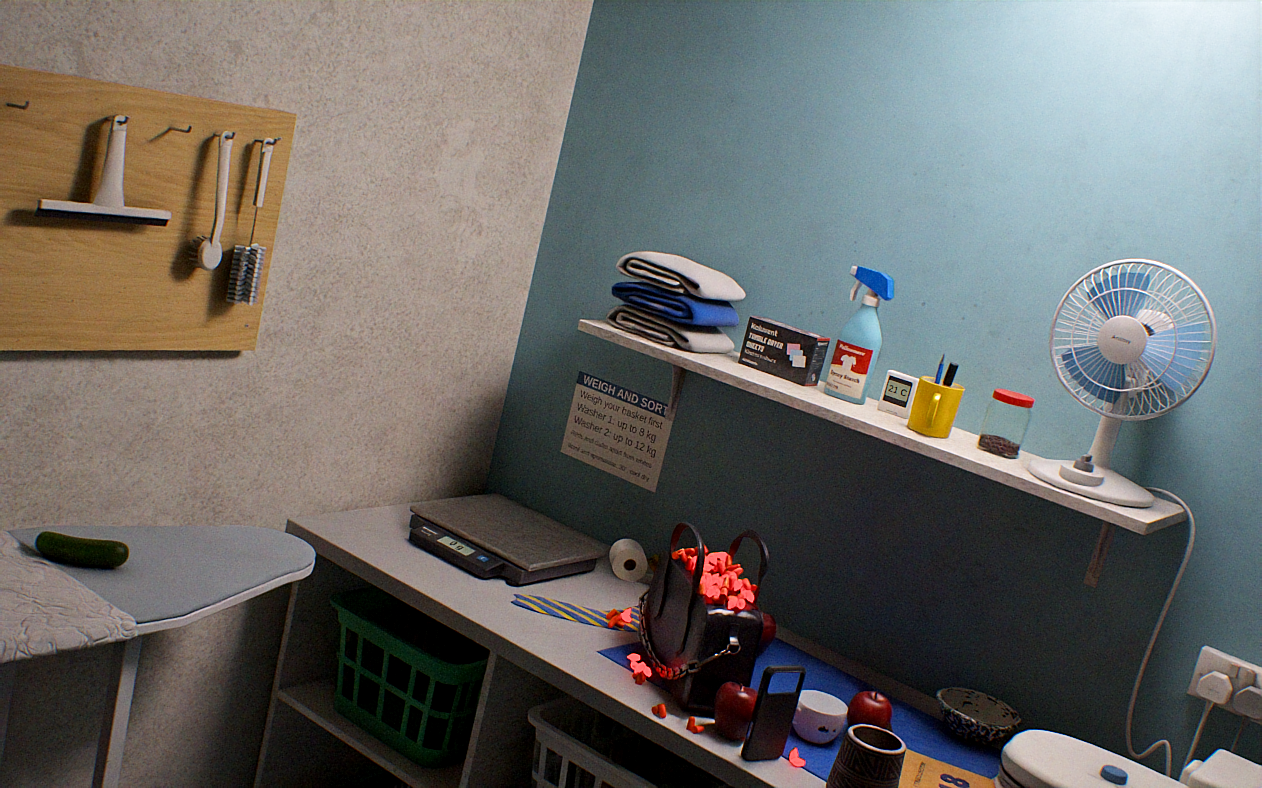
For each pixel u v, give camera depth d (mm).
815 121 2806
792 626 2890
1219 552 2378
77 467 2479
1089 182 2483
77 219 2258
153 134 2349
